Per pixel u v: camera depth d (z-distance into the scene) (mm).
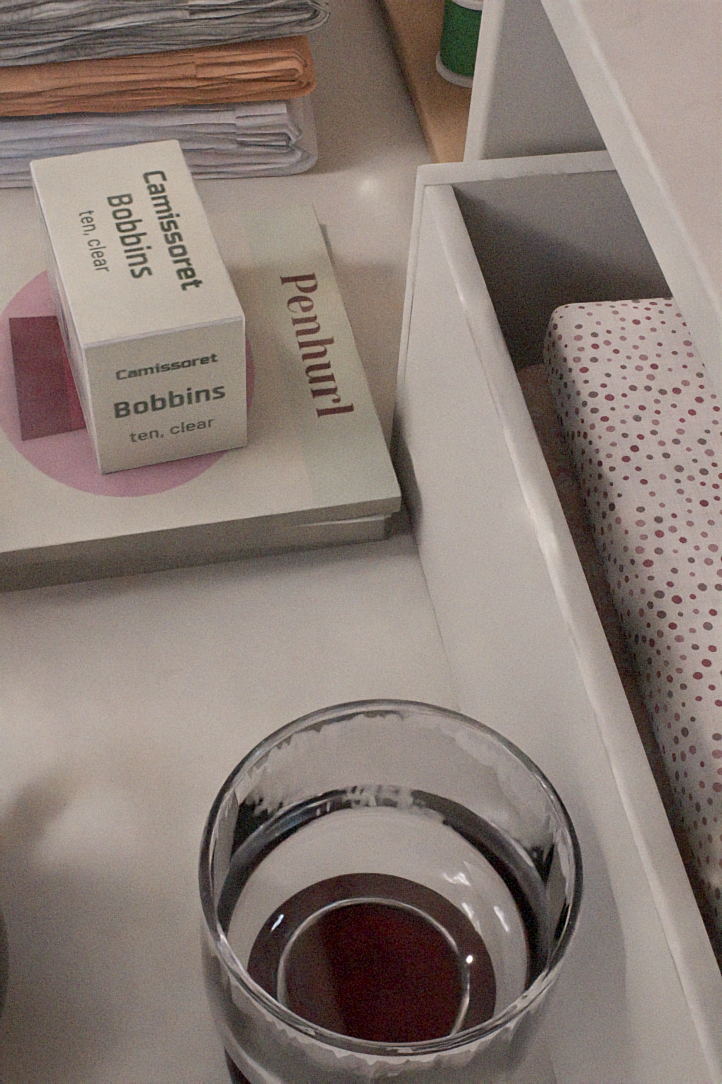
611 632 402
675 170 310
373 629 495
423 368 470
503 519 390
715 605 377
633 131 319
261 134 620
